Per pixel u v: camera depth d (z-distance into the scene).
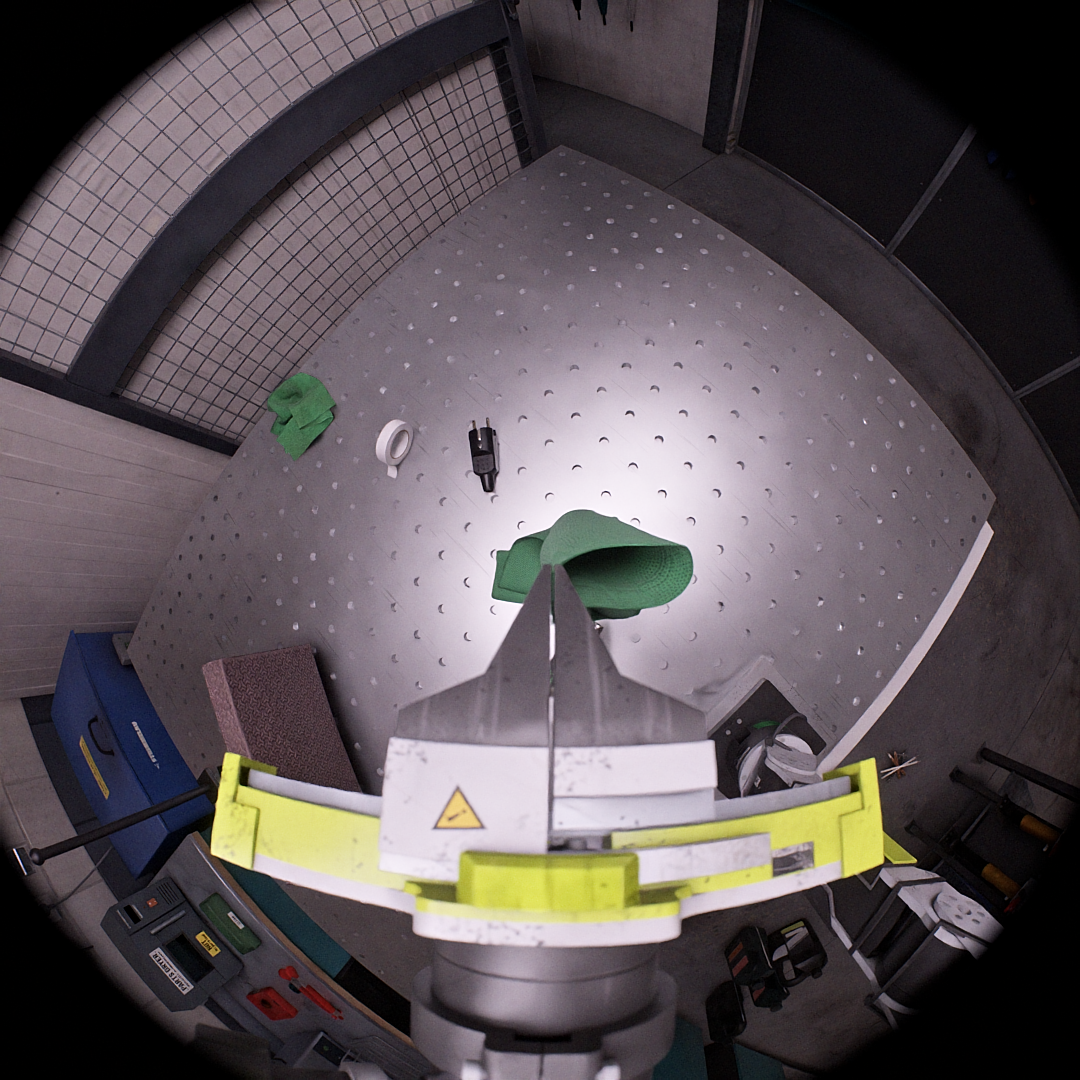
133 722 0.811
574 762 0.091
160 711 0.673
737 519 0.524
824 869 0.076
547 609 0.126
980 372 1.203
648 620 0.533
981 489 0.449
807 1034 0.999
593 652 0.114
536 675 0.109
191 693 0.655
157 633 0.684
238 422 1.049
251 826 0.086
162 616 0.683
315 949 0.673
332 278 0.933
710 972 1.203
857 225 1.309
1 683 0.649
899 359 1.298
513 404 0.586
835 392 0.509
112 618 1.049
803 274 1.396
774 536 0.513
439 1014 0.053
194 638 0.660
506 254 0.611
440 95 0.649
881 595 0.477
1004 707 1.072
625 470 0.553
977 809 1.036
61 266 0.356
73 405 0.568
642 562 0.229
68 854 0.573
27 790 0.578
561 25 1.234
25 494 0.552
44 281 0.342
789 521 0.511
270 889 0.739
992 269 0.833
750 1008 1.121
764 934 1.138
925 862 1.067
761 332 0.534
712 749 0.090
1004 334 0.984
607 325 0.573
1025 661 1.064
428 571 0.587
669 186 1.526
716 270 0.552
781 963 1.071
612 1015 0.052
